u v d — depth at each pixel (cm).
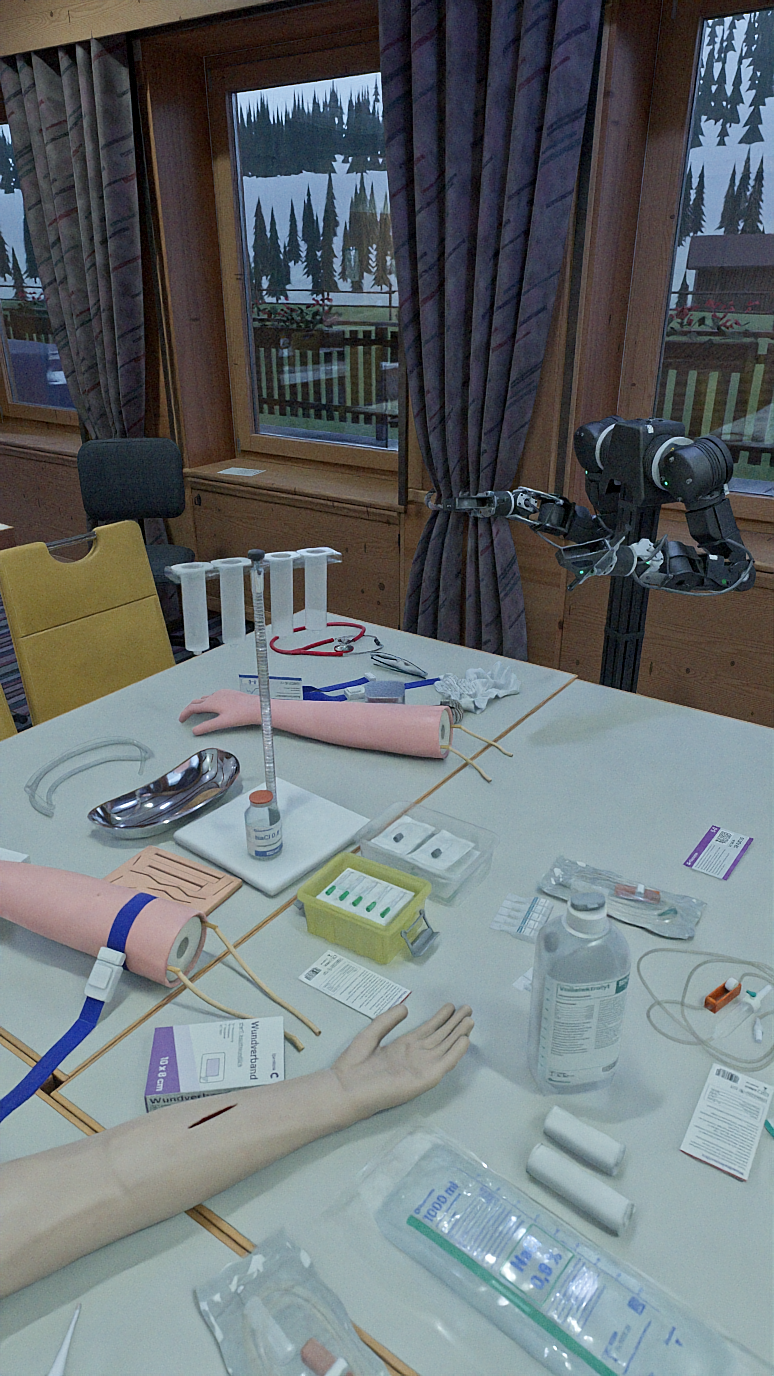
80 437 478.1
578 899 87.0
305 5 290.0
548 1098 94.7
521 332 271.5
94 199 354.2
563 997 87.7
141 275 367.8
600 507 203.7
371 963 113.0
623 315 296.0
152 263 366.8
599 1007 88.6
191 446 401.1
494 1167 87.6
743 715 292.7
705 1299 76.7
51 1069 98.6
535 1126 91.7
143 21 310.8
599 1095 95.0
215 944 116.5
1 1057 100.4
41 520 484.0
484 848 135.1
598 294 277.3
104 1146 80.6
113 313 375.7
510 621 314.6
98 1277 78.7
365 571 364.3
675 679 302.0
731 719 172.7
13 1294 77.6
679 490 171.8
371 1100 89.6
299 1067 98.5
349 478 382.3
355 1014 105.4
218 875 127.6
